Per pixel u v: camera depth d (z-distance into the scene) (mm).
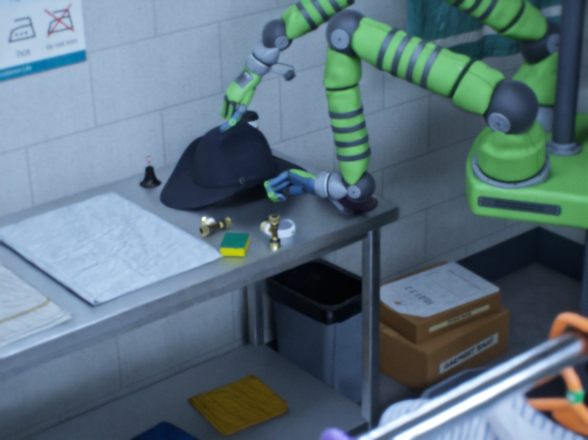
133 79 3230
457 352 3881
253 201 3137
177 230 2985
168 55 3276
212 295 2849
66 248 2908
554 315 4287
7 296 2698
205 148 3125
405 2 3765
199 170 3143
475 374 3479
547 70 2993
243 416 3384
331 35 2713
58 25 3032
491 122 2628
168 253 2874
